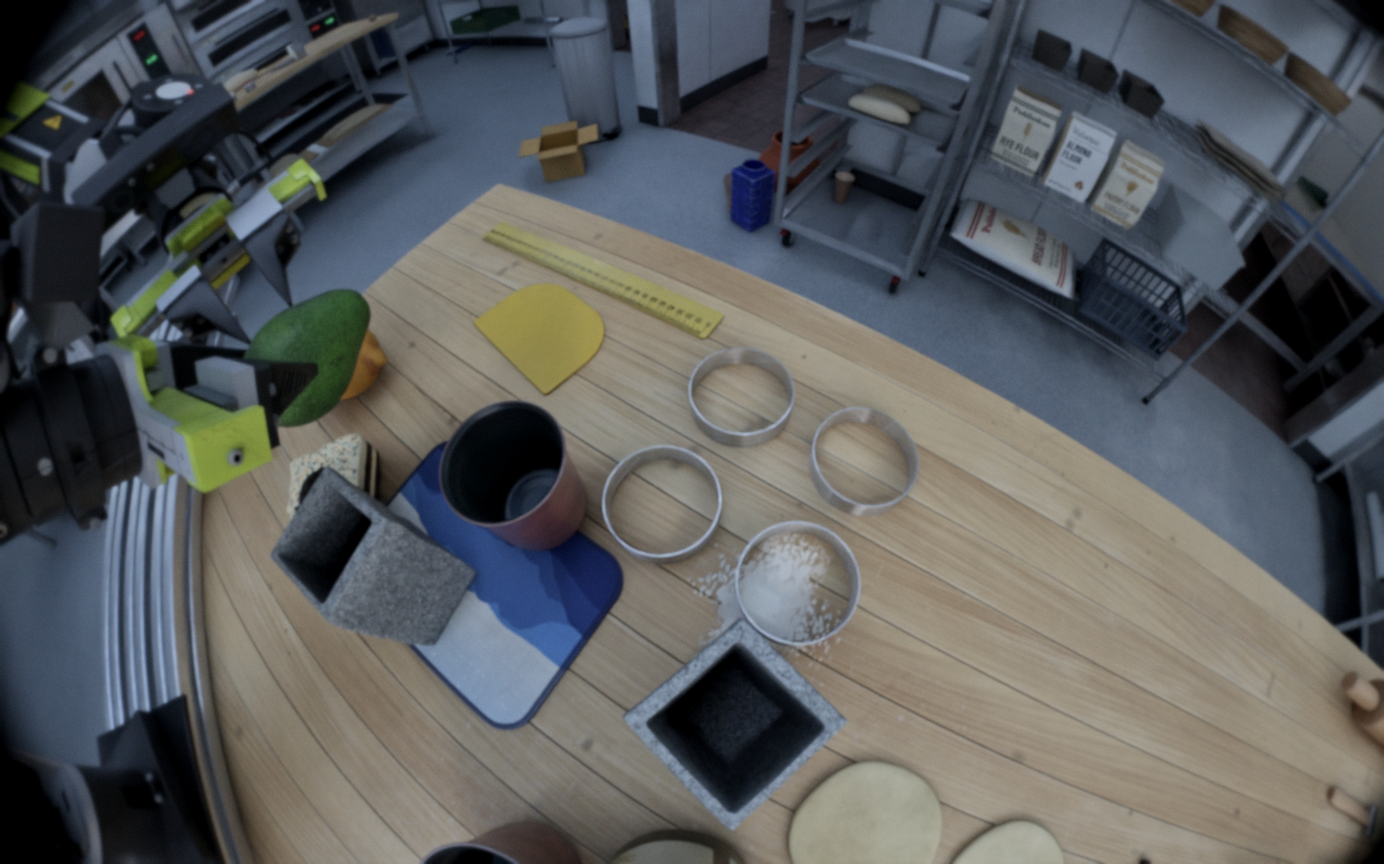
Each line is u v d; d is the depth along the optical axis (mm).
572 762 247
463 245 486
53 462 67
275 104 3133
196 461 99
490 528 249
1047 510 327
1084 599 290
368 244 1930
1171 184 1148
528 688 267
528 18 3005
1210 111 862
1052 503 330
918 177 1840
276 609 279
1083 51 956
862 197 2012
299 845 189
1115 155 1037
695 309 421
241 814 189
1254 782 184
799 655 282
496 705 260
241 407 133
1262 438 1376
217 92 155
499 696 263
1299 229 1029
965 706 260
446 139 2468
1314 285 1507
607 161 2172
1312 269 1525
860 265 1763
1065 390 1481
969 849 207
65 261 53
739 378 388
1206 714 228
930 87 1085
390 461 349
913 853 210
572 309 423
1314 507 1183
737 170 1667
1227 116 827
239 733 223
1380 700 146
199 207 188
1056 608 288
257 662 255
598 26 1758
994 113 1420
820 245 1819
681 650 285
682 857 178
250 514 319
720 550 318
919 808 225
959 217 1601
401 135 2600
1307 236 648
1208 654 253
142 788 132
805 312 424
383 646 275
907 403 376
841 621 289
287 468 343
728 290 438
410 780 230
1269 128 733
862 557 314
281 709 240
